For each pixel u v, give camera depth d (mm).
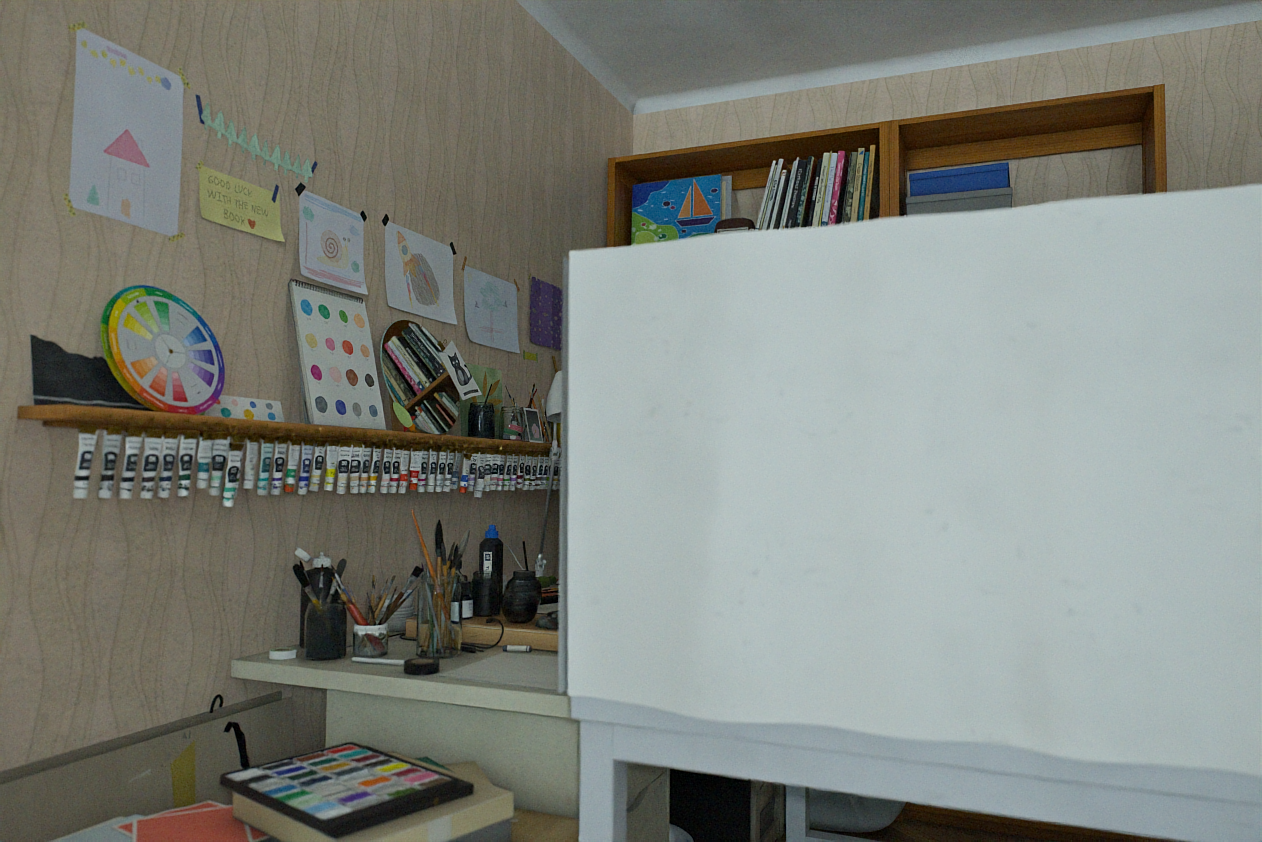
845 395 1077
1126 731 947
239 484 1800
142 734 1588
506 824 1442
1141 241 965
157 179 1631
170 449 1507
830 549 1080
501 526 2730
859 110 3391
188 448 1542
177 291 1670
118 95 1562
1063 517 973
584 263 1225
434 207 2427
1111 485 960
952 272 1037
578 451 1218
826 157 3142
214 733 1696
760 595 1093
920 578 1029
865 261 1071
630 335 1195
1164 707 941
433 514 2407
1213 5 2923
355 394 2023
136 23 1597
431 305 2401
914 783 1052
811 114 3459
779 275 1111
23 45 1412
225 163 1776
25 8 1416
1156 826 956
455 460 2288
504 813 1344
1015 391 1010
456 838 1277
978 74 3239
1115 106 2883
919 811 2942
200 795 1650
